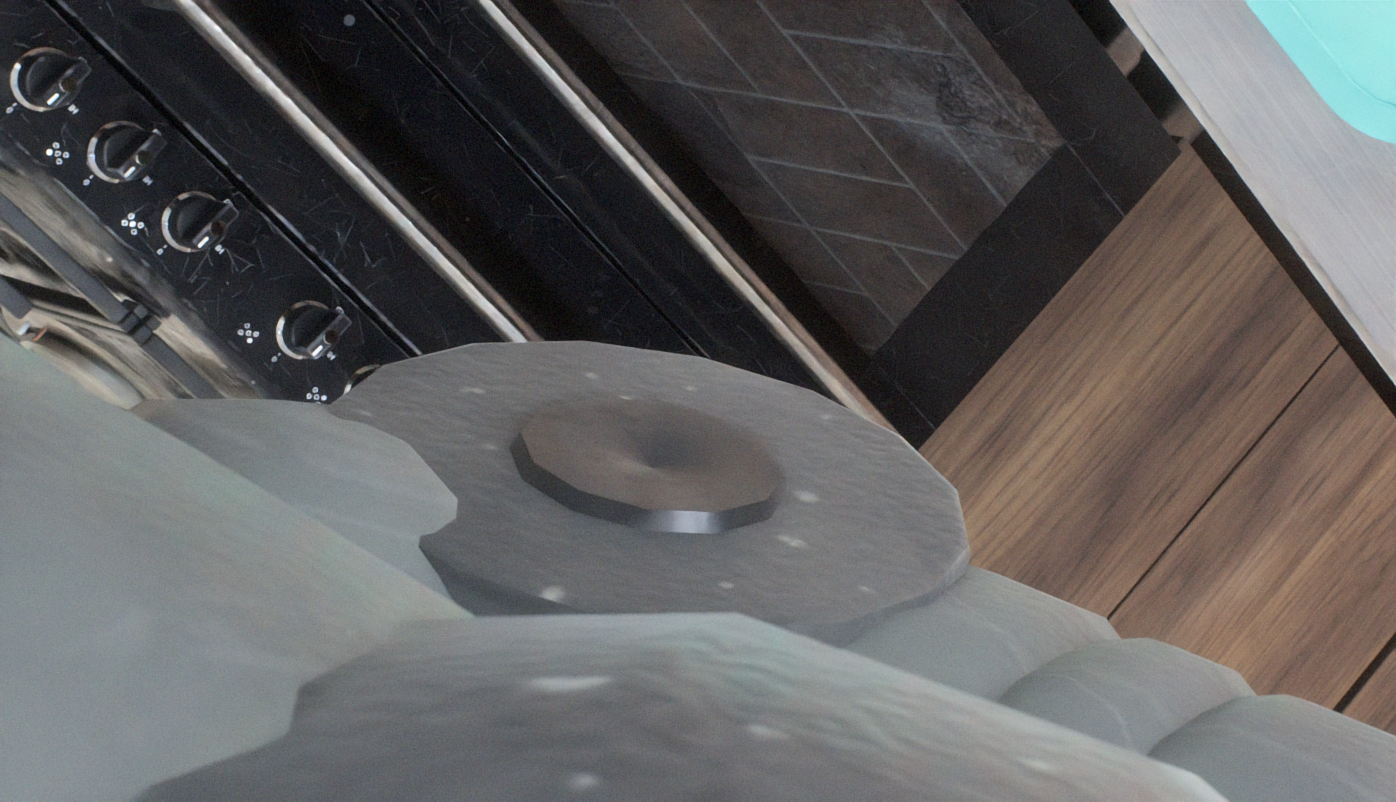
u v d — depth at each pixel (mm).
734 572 76
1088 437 3079
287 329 2511
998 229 2916
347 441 78
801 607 75
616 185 2668
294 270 2517
